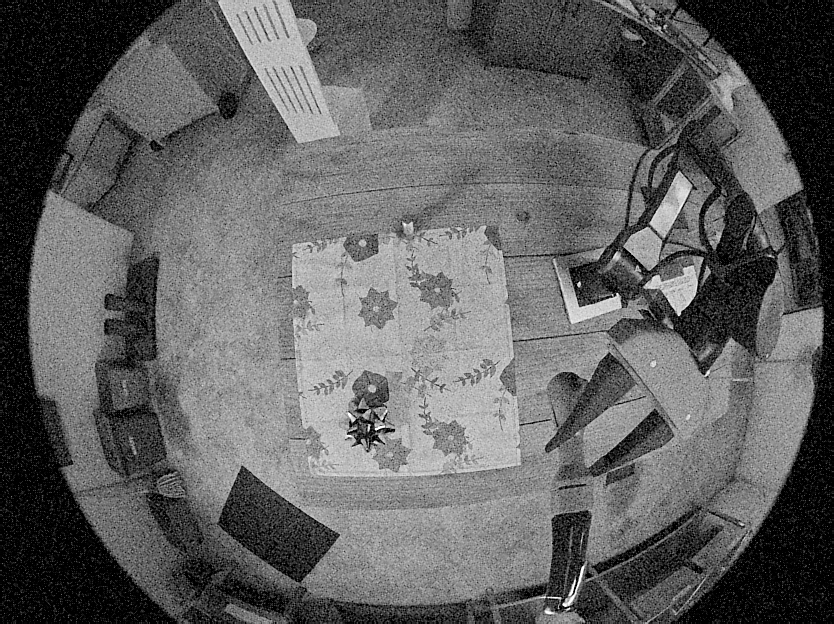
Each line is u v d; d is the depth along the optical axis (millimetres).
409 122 1412
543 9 849
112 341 1136
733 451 1212
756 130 565
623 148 595
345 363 542
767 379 1037
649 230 379
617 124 1437
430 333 548
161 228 1362
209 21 603
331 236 566
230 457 1241
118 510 589
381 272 559
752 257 117
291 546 1184
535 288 558
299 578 1156
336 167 581
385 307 552
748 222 128
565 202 576
